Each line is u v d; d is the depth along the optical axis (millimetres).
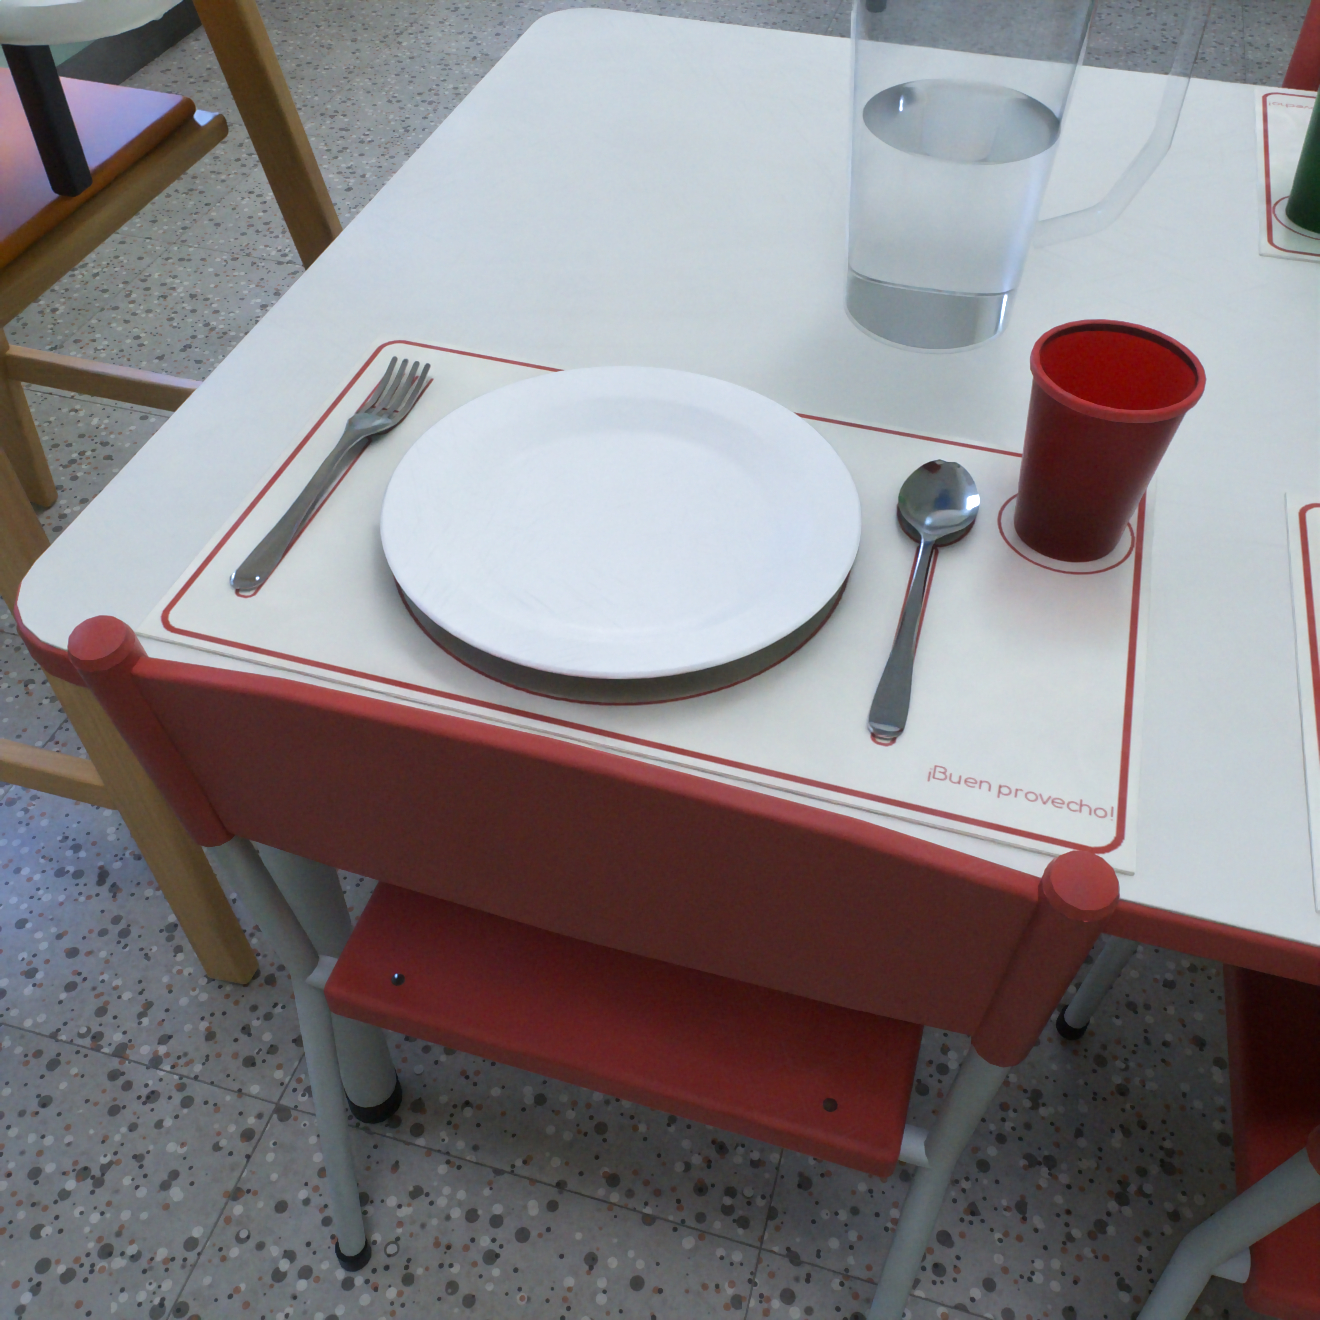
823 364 741
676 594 594
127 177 948
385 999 726
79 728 932
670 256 822
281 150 1061
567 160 912
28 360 1358
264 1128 1033
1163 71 2470
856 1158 676
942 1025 541
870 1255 970
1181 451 687
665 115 964
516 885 557
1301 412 712
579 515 632
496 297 786
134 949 1143
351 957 744
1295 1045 715
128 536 631
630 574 603
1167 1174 1015
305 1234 977
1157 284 804
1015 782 529
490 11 2647
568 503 639
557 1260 965
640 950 574
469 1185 1003
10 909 1170
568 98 982
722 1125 696
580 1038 711
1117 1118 1046
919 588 593
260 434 689
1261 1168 666
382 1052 977
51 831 1229
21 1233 976
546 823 500
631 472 656
